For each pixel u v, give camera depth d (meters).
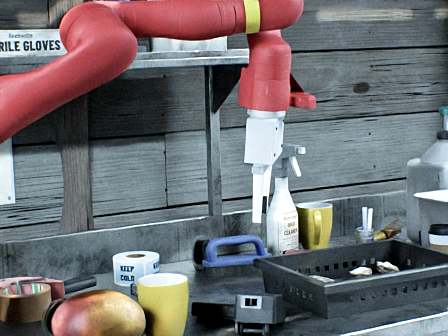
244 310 1.690
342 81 2.606
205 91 2.286
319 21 2.549
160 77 2.335
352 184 2.746
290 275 1.856
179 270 2.204
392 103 2.699
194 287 2.046
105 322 1.517
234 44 2.428
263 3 1.526
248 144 1.608
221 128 2.447
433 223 2.182
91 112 2.255
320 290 1.763
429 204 2.184
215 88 2.264
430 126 2.778
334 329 1.720
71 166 2.235
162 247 2.267
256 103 1.597
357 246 2.084
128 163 2.316
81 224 2.256
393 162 2.723
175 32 1.497
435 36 2.752
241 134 2.465
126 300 1.554
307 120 2.562
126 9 1.469
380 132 2.689
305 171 2.576
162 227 2.262
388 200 2.593
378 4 2.640
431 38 2.746
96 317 1.517
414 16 2.707
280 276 1.891
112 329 1.520
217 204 2.308
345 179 2.645
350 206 2.532
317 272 2.041
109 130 2.283
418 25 2.717
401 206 2.618
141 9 1.478
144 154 2.335
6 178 2.167
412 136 2.748
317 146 2.587
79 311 1.521
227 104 2.435
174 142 2.372
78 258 2.164
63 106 2.208
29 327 1.790
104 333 1.516
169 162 2.370
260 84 1.588
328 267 2.054
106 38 1.384
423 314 1.796
